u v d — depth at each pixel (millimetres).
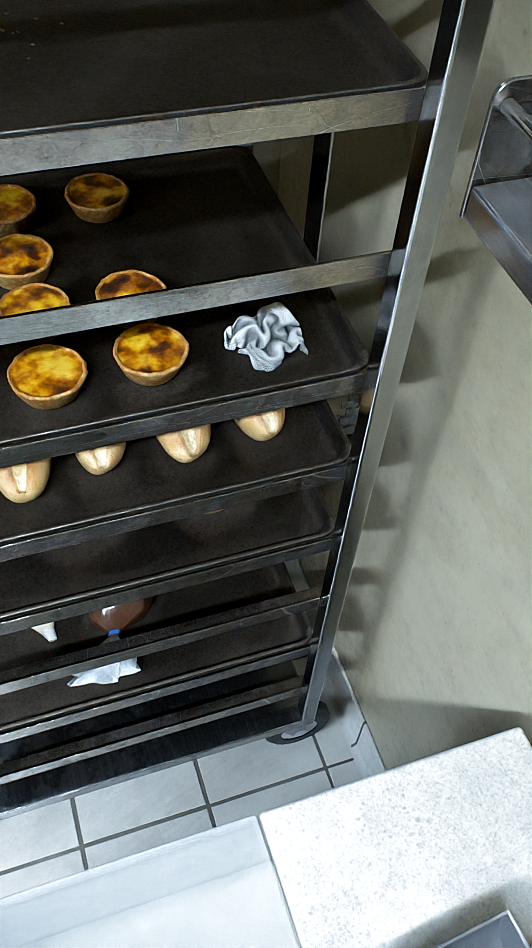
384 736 1431
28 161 549
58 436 752
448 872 778
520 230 407
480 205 425
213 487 930
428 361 975
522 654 915
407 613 1208
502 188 428
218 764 1551
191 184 1034
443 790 823
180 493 922
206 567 1012
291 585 1324
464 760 843
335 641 1584
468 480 946
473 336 868
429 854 786
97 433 764
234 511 1085
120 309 665
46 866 1429
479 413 890
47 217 978
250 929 894
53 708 1202
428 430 1014
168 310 682
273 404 813
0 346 846
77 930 883
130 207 999
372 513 1253
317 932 741
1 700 1205
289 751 1574
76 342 856
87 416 796
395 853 785
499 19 713
